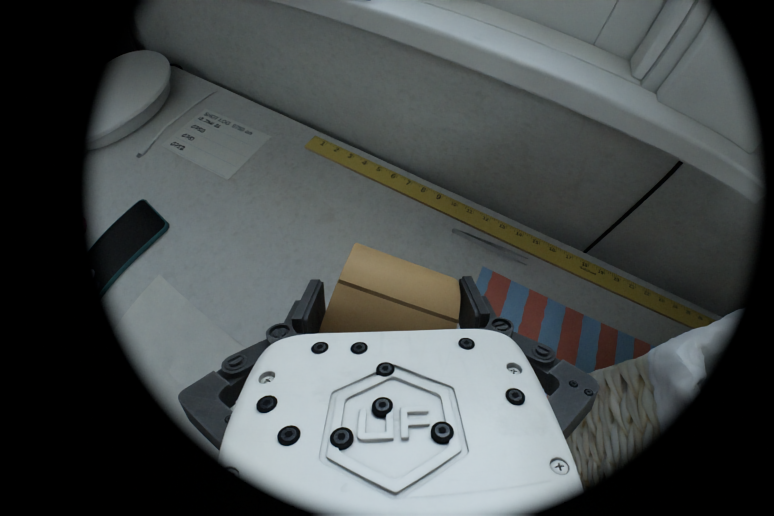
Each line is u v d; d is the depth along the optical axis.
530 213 0.444
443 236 0.406
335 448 0.067
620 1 0.251
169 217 0.362
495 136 0.371
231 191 0.399
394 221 0.409
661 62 0.233
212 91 0.513
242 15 0.400
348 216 0.403
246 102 0.506
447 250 0.394
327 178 0.435
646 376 0.172
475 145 0.395
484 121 0.362
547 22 0.295
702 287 0.390
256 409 0.077
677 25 0.211
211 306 0.310
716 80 0.204
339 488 0.056
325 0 0.273
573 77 0.238
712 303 0.402
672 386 0.143
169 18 0.474
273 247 0.363
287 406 0.078
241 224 0.374
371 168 0.451
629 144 0.300
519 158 0.379
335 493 0.055
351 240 0.384
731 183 0.223
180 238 0.349
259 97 0.530
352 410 0.079
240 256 0.349
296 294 0.334
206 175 0.408
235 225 0.372
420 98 0.378
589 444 0.215
